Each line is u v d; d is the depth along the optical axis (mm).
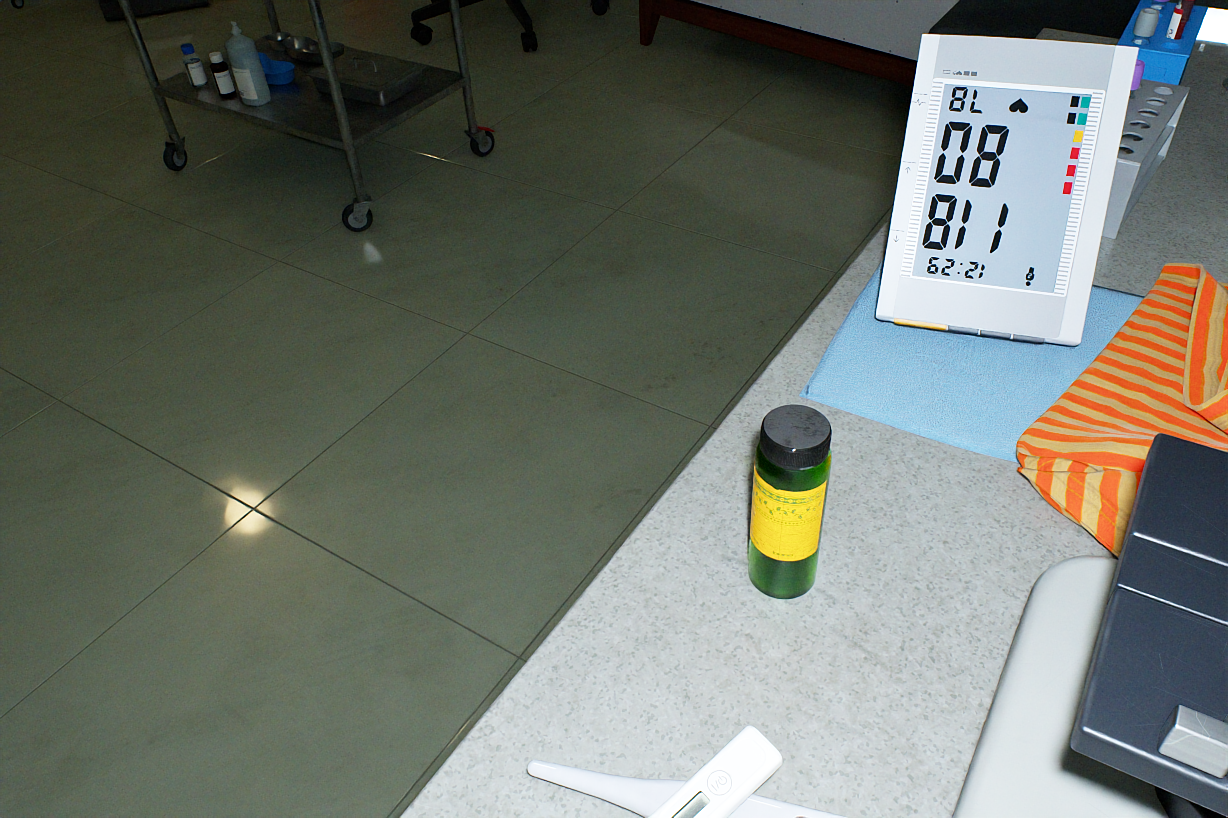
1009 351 601
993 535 491
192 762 1356
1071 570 416
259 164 2757
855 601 465
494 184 2598
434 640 1492
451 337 2084
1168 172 761
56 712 1427
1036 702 369
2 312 2244
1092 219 566
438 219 2471
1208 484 327
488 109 2964
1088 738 262
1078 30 1944
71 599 1588
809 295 2137
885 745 408
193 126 2977
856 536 495
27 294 2297
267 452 1835
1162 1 851
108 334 2156
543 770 397
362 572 1601
